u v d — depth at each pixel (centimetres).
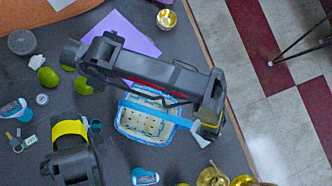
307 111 214.7
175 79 52.0
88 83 74.4
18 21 88.0
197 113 56.4
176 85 51.9
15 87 84.4
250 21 218.4
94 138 63.7
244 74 208.0
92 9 94.8
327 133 215.1
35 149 82.4
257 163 196.8
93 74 57.4
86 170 43.5
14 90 84.2
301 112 213.3
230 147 96.7
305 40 227.4
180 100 95.8
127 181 86.7
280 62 201.2
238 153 97.0
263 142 201.0
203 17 209.3
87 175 43.4
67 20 92.1
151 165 89.4
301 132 209.9
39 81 82.9
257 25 219.2
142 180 71.4
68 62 59.6
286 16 227.6
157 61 53.2
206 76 52.4
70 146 49.3
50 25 90.5
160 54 97.2
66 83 88.2
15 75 85.1
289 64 219.2
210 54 204.7
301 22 230.1
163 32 99.2
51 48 89.2
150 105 91.7
